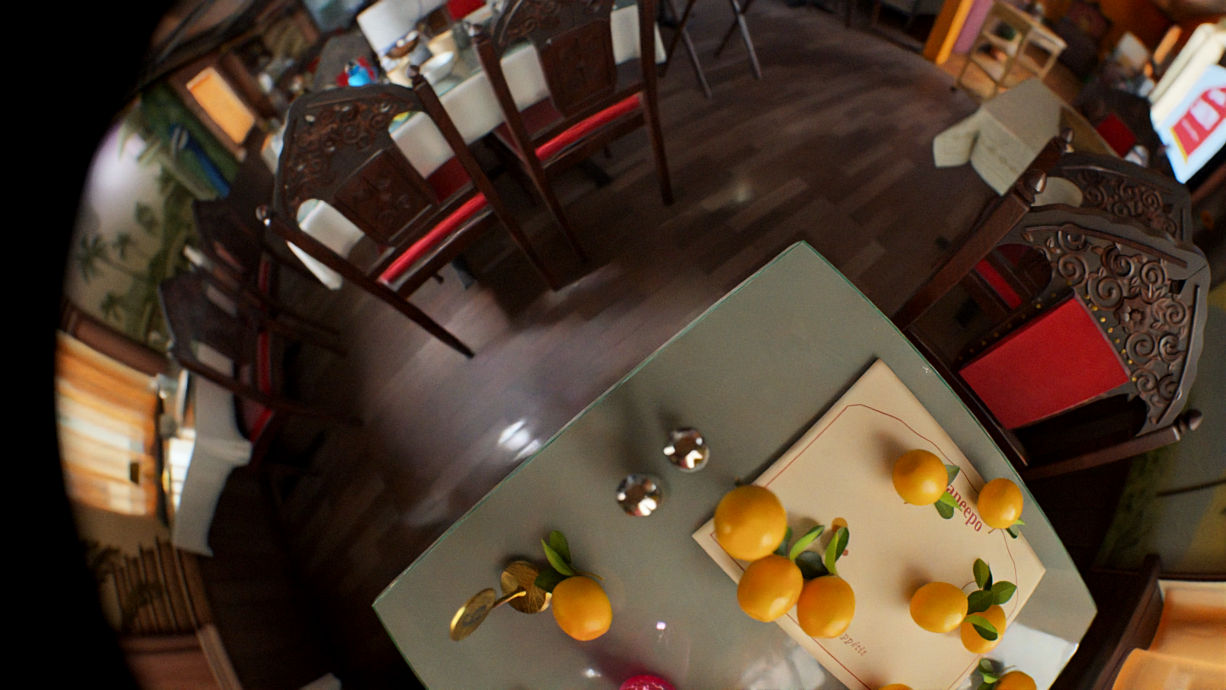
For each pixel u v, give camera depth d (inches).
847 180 55.24
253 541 26.93
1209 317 12.86
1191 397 13.25
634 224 52.09
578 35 21.95
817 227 52.01
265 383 26.39
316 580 34.29
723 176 54.96
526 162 31.14
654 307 48.05
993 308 31.01
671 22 73.78
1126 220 7.74
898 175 56.24
